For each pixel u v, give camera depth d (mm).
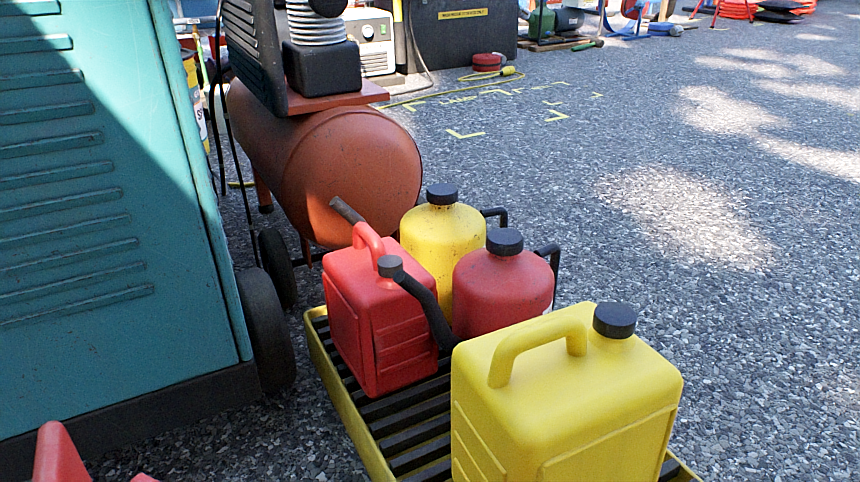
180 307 754
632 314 651
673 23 4966
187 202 696
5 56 549
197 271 742
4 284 639
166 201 683
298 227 1239
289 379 1056
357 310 850
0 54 546
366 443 903
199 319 775
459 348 667
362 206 1213
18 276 642
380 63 3221
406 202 1277
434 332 863
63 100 588
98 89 598
